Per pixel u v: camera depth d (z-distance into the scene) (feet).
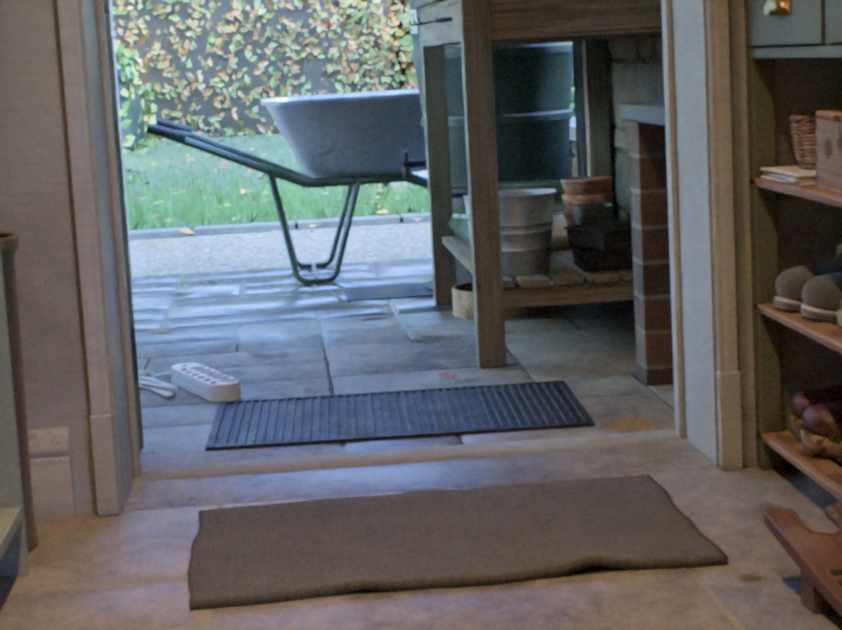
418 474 10.109
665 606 7.508
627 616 7.405
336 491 9.816
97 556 8.764
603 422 11.230
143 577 8.358
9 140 9.290
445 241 16.407
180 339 15.612
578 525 8.765
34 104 9.275
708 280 9.770
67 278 9.419
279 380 13.368
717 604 7.503
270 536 8.848
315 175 19.029
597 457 10.287
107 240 9.724
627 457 10.246
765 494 9.252
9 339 8.727
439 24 14.748
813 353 9.827
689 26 9.823
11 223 9.353
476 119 13.100
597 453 10.387
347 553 8.433
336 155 18.852
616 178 16.751
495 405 11.839
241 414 12.003
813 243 9.736
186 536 9.046
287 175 18.854
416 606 7.693
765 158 9.505
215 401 12.602
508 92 17.040
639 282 12.350
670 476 9.744
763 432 9.725
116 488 9.526
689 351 10.345
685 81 10.003
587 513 8.979
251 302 17.778
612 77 16.627
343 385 12.989
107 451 9.492
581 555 8.103
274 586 7.961
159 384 13.028
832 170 8.372
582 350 13.926
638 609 7.488
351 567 8.198
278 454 10.821
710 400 9.907
